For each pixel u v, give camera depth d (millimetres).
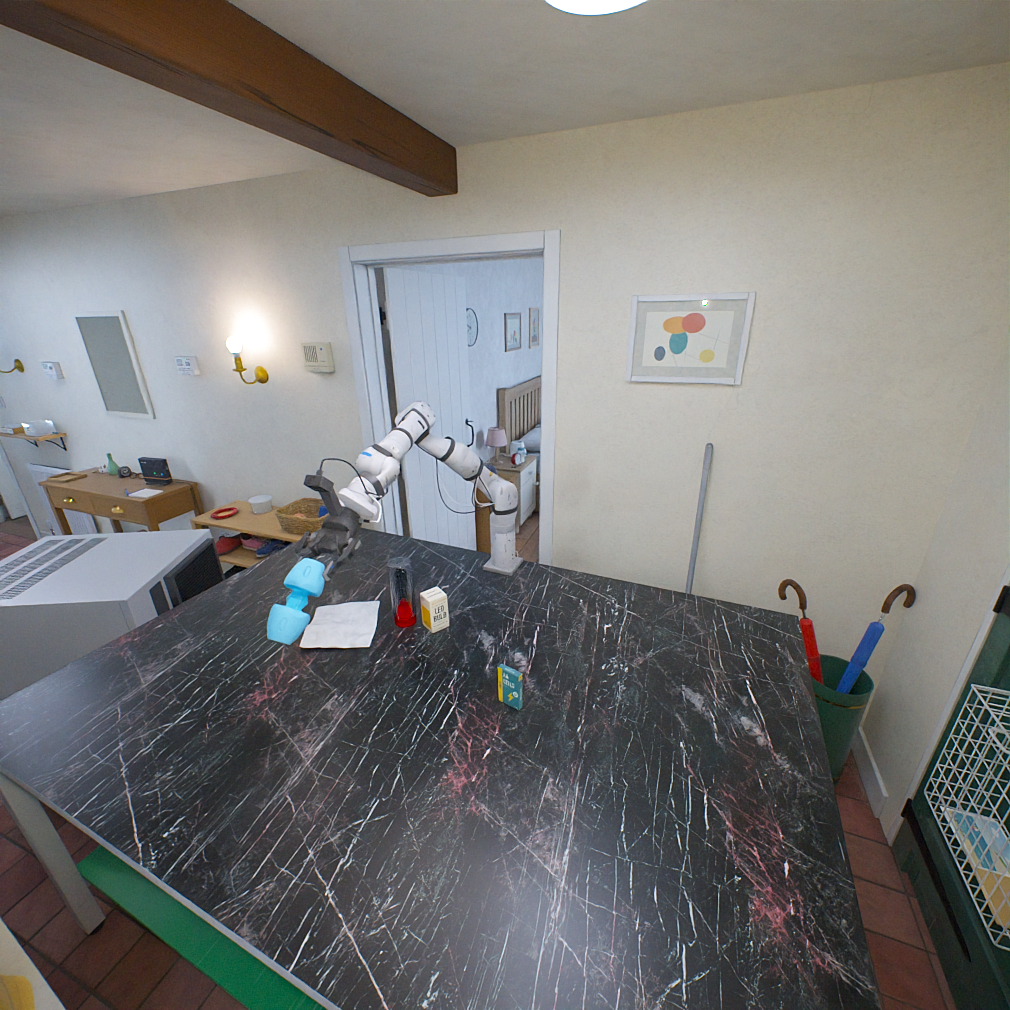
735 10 971
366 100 1277
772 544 1843
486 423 3957
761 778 978
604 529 2081
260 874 828
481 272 3516
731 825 891
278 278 2229
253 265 2254
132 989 1338
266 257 2212
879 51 1140
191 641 1426
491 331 3820
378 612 1546
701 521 1840
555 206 1696
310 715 1154
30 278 2872
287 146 1702
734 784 967
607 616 1503
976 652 1334
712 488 1850
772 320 1582
